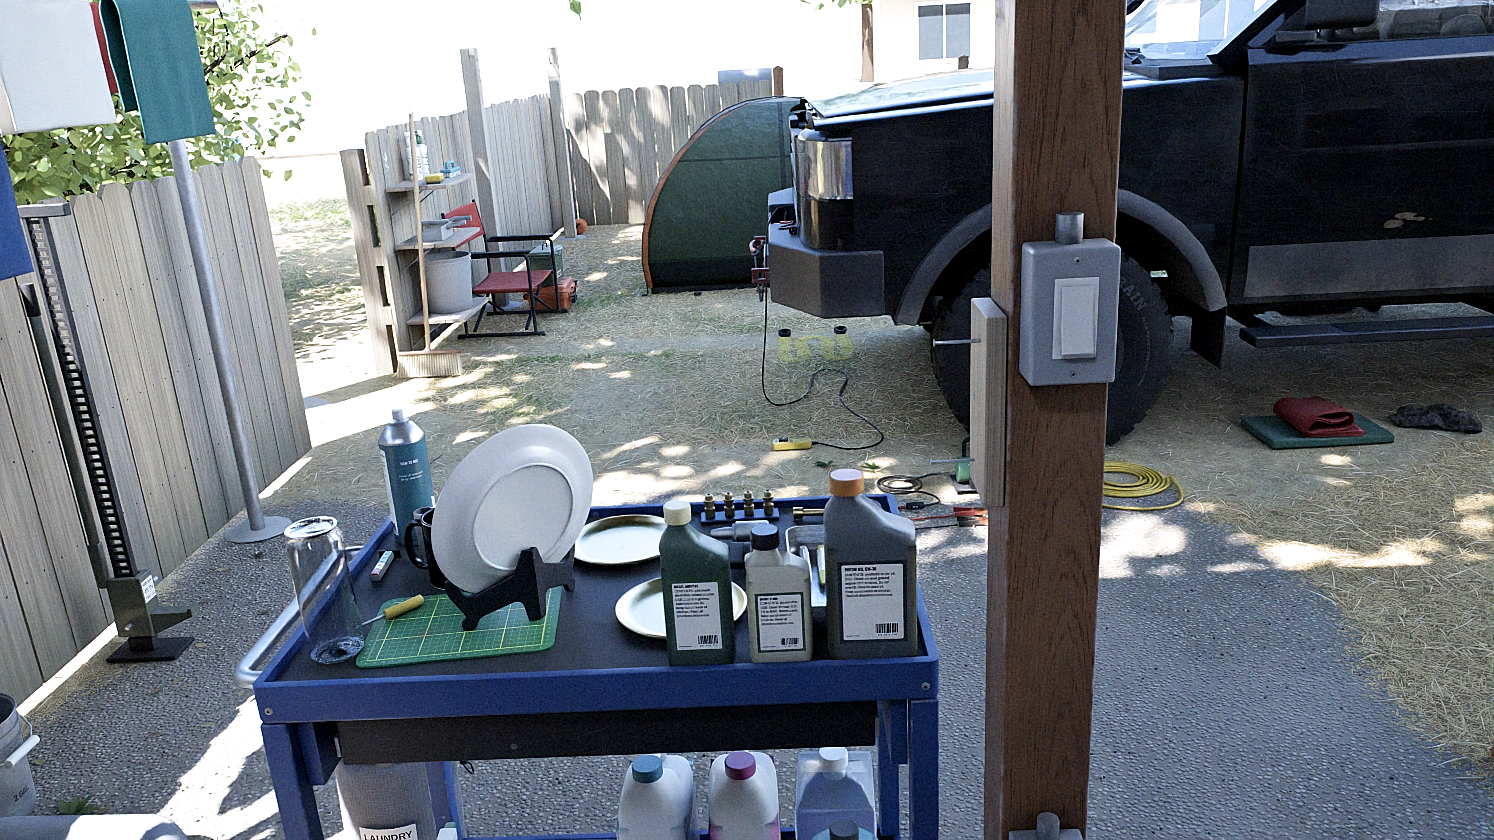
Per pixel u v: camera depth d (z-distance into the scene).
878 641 1.279
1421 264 3.809
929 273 3.818
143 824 2.175
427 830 2.081
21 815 2.378
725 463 4.195
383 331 5.622
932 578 3.199
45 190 5.050
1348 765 2.313
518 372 5.561
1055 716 1.088
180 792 2.447
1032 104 0.906
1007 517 1.023
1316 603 2.957
